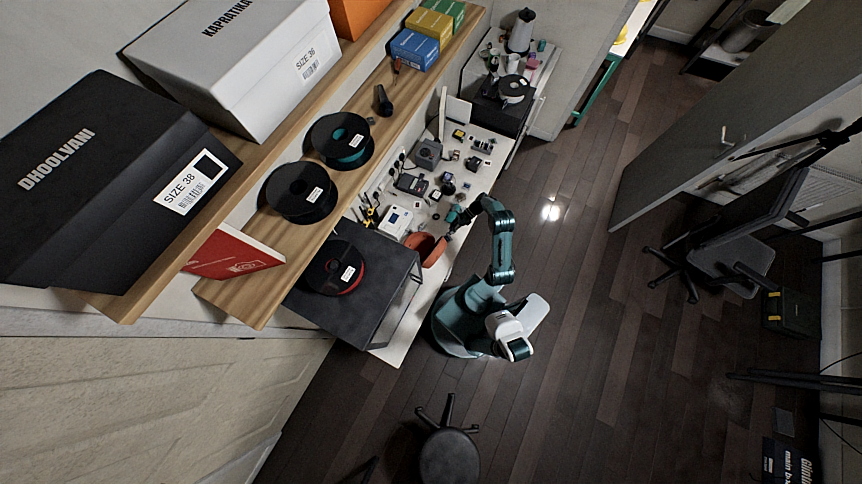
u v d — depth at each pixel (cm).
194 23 43.5
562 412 183.8
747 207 148.6
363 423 183.4
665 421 181.0
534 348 198.4
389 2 63.6
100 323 56.1
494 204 100.7
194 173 41.4
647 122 271.1
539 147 262.3
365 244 96.1
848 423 163.3
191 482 114.0
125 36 42.7
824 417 173.0
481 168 161.7
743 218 144.4
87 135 35.6
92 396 62.9
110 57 42.3
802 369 190.7
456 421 183.0
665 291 211.5
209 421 106.7
